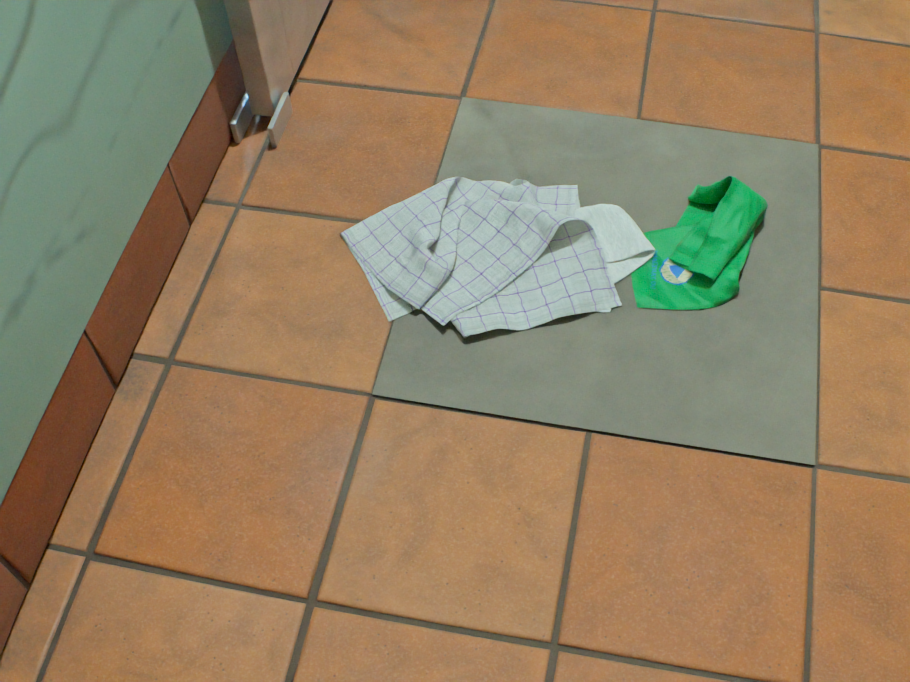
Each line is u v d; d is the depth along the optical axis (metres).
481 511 0.898
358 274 1.050
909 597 0.844
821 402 0.954
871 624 0.832
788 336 0.995
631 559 0.870
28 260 0.789
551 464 0.923
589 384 0.969
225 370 0.990
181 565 0.874
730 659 0.819
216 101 1.101
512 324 1.005
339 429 0.948
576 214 1.069
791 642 0.825
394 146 1.153
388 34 1.264
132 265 0.967
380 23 1.277
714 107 1.179
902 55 1.231
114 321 0.948
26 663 0.826
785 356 0.982
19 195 0.762
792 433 0.935
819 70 1.217
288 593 0.860
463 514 0.897
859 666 0.812
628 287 1.033
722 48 1.239
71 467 0.906
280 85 1.162
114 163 0.900
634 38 1.252
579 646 0.829
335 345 1.001
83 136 0.841
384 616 0.849
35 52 0.750
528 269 1.038
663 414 0.949
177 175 1.035
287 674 0.822
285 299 1.034
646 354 0.987
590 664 0.820
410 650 0.830
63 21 0.780
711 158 1.132
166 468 0.927
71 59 0.802
